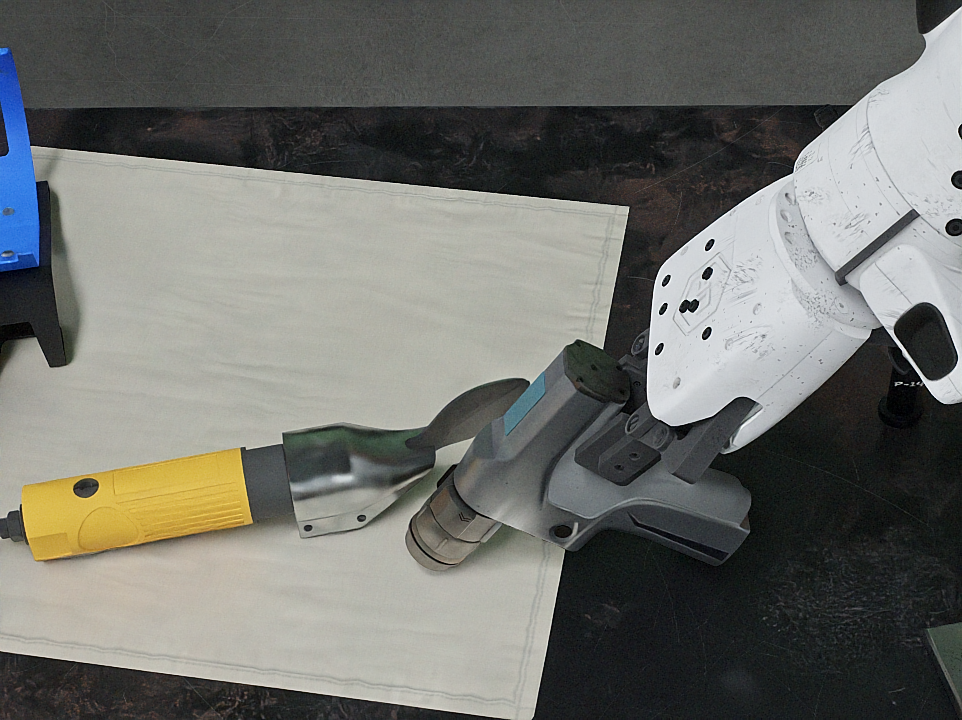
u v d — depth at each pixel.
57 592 1.078
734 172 1.322
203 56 1.471
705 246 0.967
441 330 1.218
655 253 1.267
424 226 1.285
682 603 1.071
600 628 1.059
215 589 1.079
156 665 1.044
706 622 1.062
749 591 1.076
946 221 0.840
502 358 1.201
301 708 1.025
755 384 0.914
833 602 1.070
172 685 1.036
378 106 1.375
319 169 1.328
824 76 1.480
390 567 1.088
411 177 1.321
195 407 1.174
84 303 1.237
